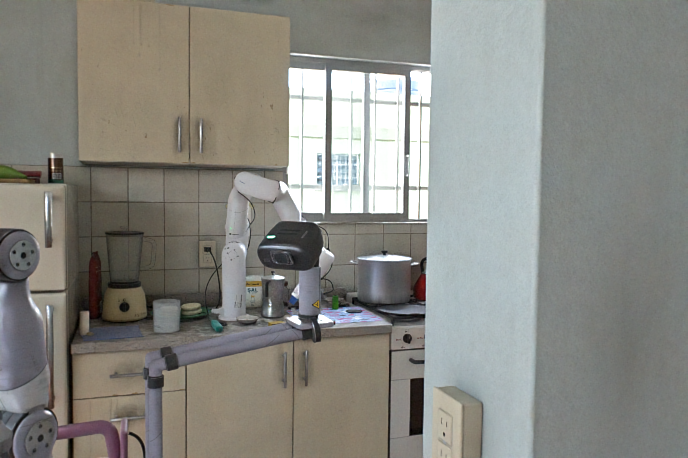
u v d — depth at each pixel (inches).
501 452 27.40
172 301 108.85
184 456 89.20
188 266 110.08
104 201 105.00
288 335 36.09
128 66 94.08
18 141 100.46
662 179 26.91
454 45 31.12
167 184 108.13
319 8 115.22
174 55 96.13
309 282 36.88
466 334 30.19
